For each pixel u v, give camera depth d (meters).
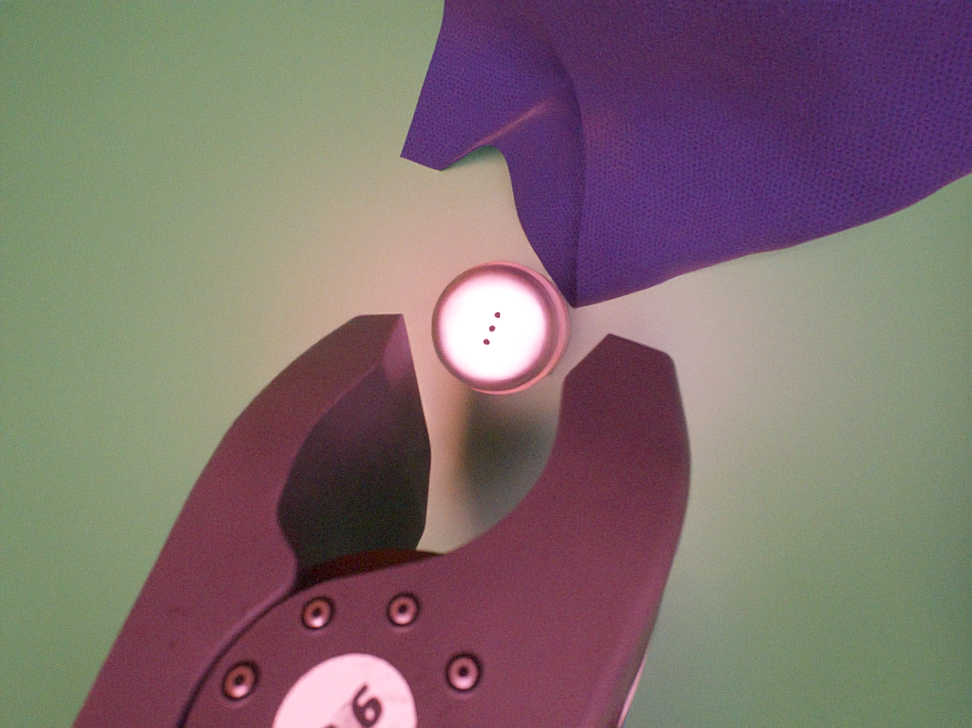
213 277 0.295
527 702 0.075
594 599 0.084
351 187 0.286
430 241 0.284
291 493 0.106
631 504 0.096
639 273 0.256
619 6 0.179
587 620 0.082
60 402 0.307
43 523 0.313
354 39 0.281
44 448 0.310
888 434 0.272
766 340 0.274
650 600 0.085
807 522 0.278
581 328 0.281
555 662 0.079
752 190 0.223
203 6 0.286
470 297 0.175
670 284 0.276
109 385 0.304
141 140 0.293
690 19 0.178
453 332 0.176
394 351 0.145
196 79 0.289
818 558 0.279
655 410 0.116
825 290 0.270
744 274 0.273
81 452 0.308
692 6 0.173
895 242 0.266
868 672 0.281
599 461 0.104
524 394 0.286
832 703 0.283
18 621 0.319
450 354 0.177
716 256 0.241
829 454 0.275
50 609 0.316
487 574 0.088
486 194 0.280
